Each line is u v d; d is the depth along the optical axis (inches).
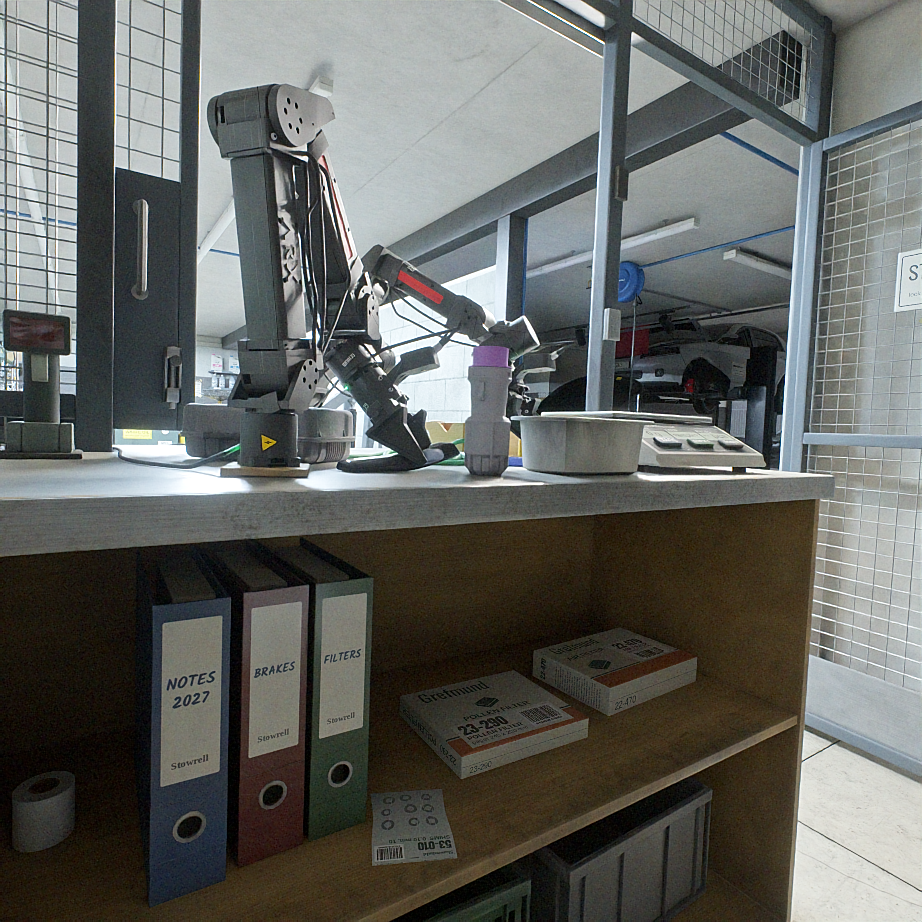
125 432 360.03
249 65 95.29
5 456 27.62
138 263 36.93
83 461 28.21
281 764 26.51
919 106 67.71
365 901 24.21
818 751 73.94
